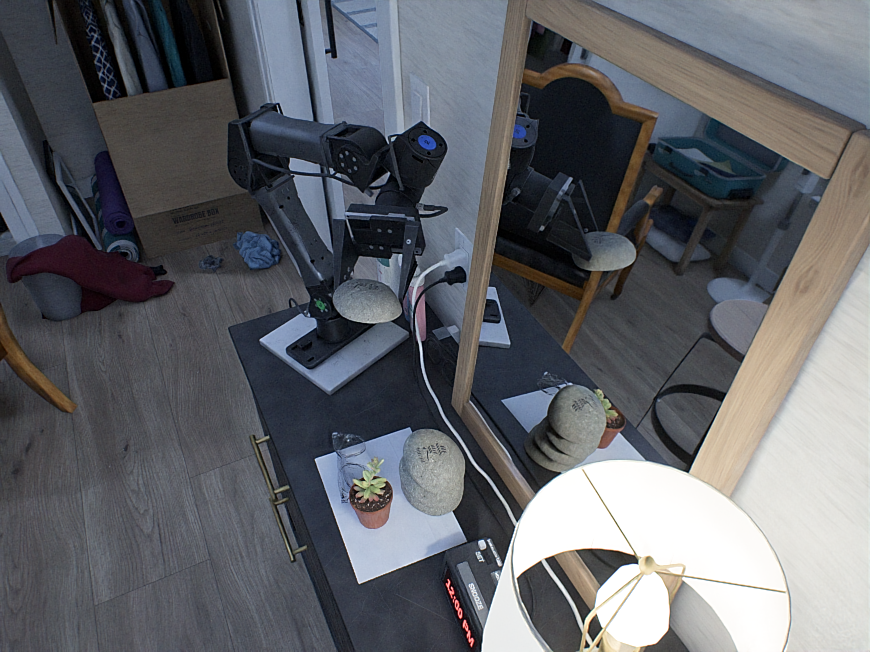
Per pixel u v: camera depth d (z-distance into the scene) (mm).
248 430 2256
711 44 593
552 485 610
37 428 2284
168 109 2629
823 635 691
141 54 2528
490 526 1041
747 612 624
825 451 616
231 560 1909
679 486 623
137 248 2925
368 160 981
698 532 649
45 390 2273
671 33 630
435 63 1101
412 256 942
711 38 591
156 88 2615
